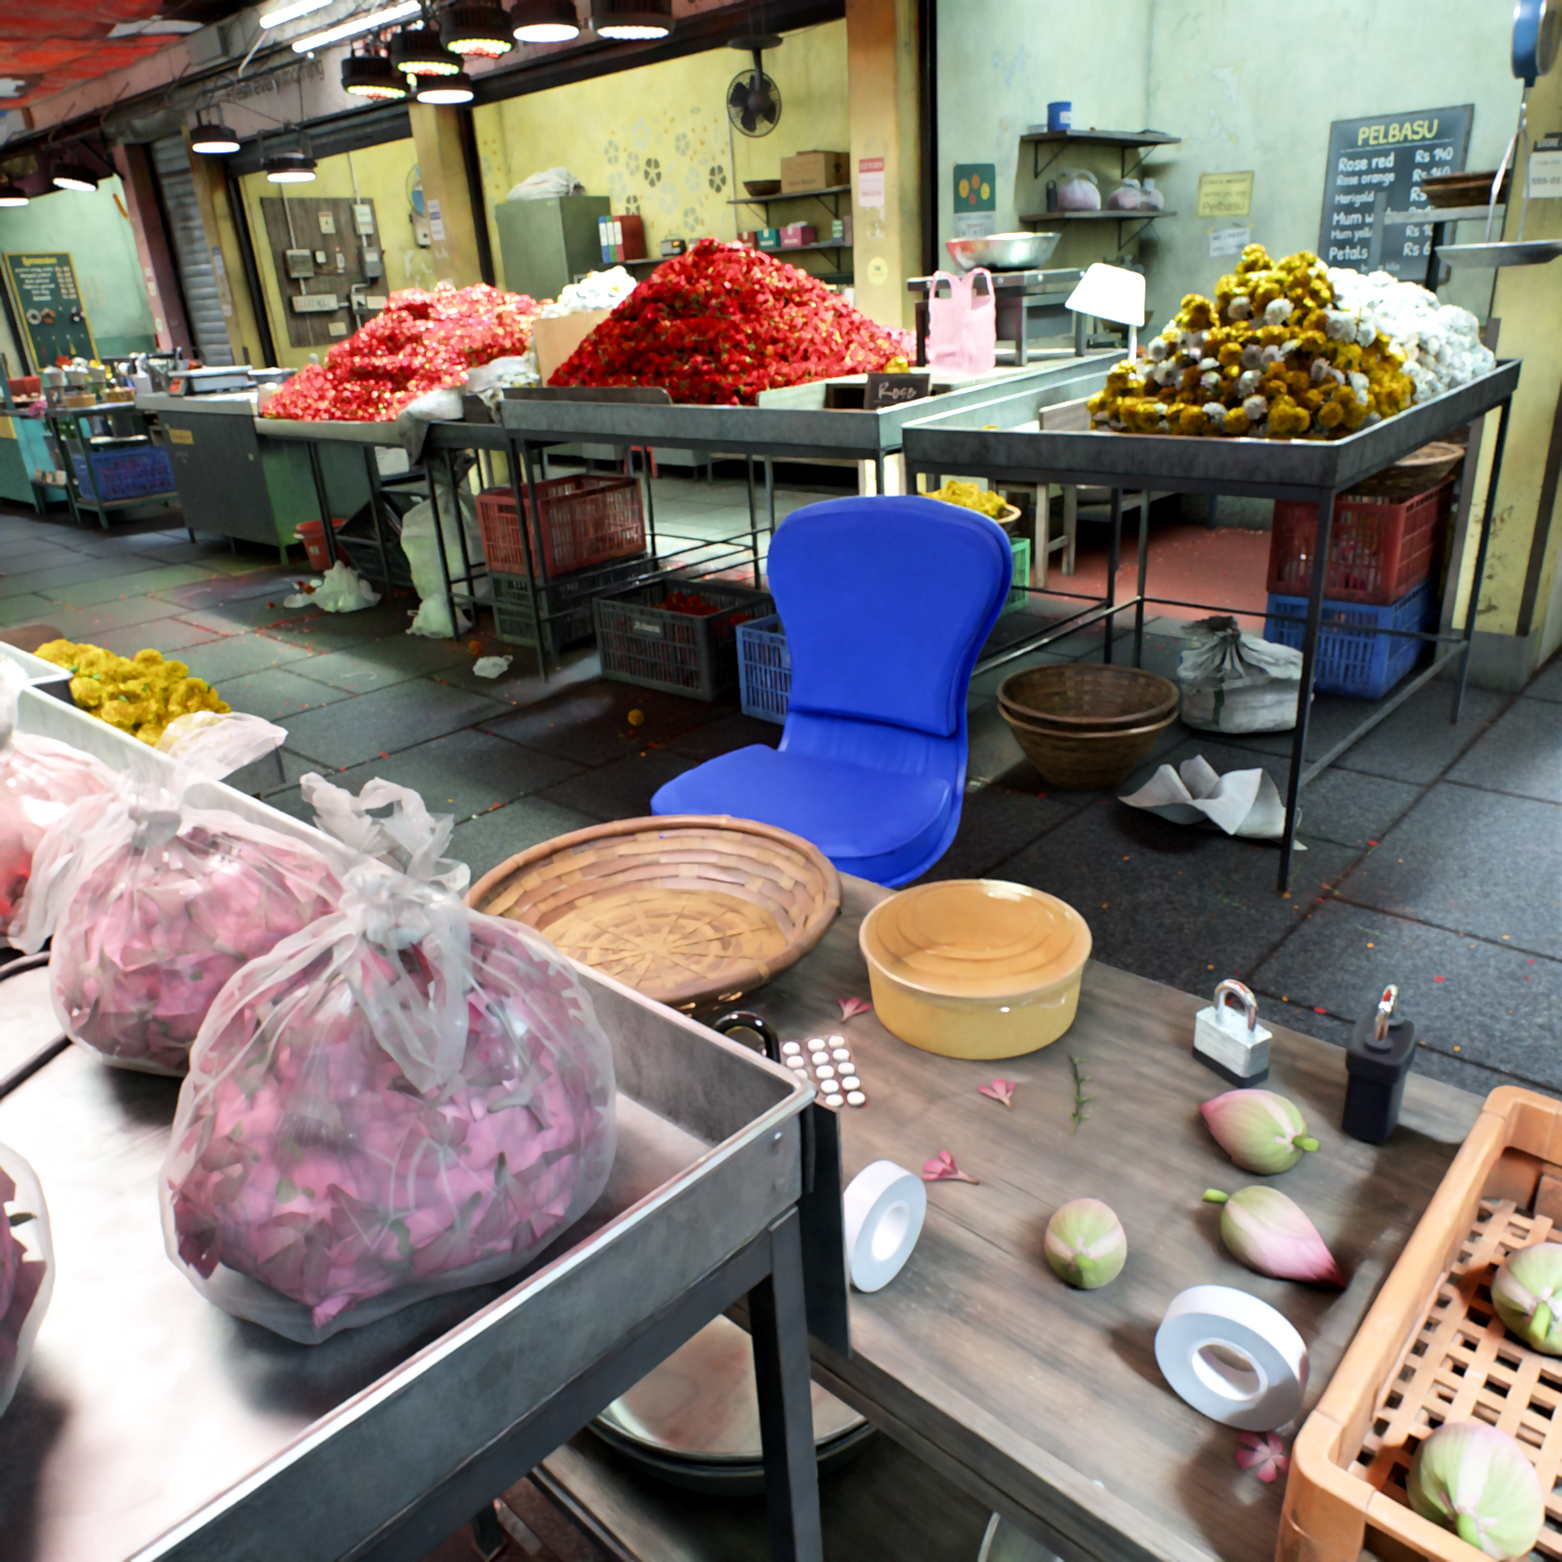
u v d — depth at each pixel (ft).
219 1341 1.561
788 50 24.016
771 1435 1.947
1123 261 18.623
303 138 23.580
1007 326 10.990
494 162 30.474
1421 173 16.057
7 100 27.211
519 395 12.318
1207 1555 1.833
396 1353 1.534
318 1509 1.237
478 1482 1.415
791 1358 1.873
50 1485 1.371
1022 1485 1.905
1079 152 17.153
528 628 15.068
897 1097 2.894
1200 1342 2.001
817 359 11.278
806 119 24.254
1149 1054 2.993
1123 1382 2.124
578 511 14.661
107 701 6.440
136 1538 1.307
